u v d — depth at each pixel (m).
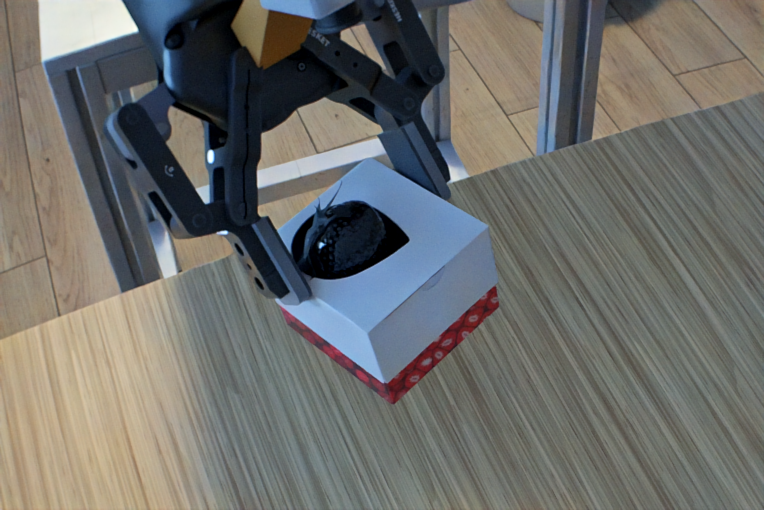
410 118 0.459
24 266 1.620
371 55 1.896
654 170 0.703
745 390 0.610
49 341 0.619
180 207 0.403
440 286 0.448
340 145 1.766
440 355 0.477
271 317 0.631
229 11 0.406
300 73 0.426
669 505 0.570
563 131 1.022
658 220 0.678
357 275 0.444
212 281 0.645
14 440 0.581
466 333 0.484
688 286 0.650
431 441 0.588
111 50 0.763
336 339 0.460
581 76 0.976
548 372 0.614
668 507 0.569
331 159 1.553
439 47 1.434
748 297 0.647
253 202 0.419
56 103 0.779
